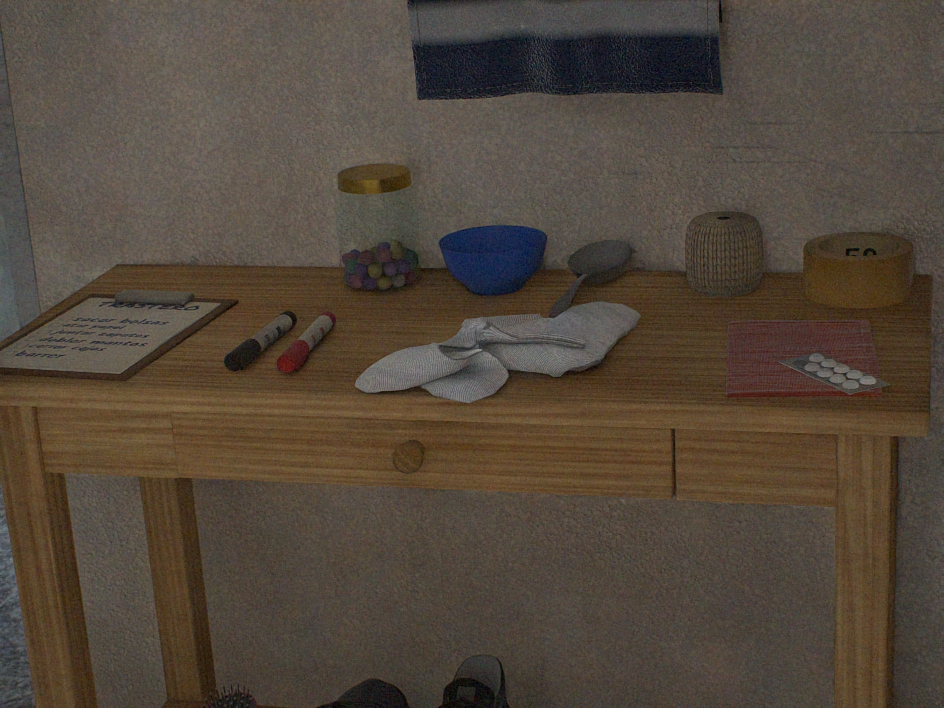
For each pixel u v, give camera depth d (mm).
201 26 1899
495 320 1686
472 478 1580
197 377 1611
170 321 1758
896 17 1725
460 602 2052
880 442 1474
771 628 1969
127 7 1912
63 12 1932
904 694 1956
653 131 1819
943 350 1821
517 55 1730
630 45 1694
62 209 2010
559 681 2055
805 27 1749
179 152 1953
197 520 2101
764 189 1811
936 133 1752
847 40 1743
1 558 2862
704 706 2020
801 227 1815
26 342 1721
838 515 1504
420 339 1677
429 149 1883
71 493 2131
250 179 1943
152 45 1920
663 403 1481
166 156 1958
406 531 2039
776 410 1456
